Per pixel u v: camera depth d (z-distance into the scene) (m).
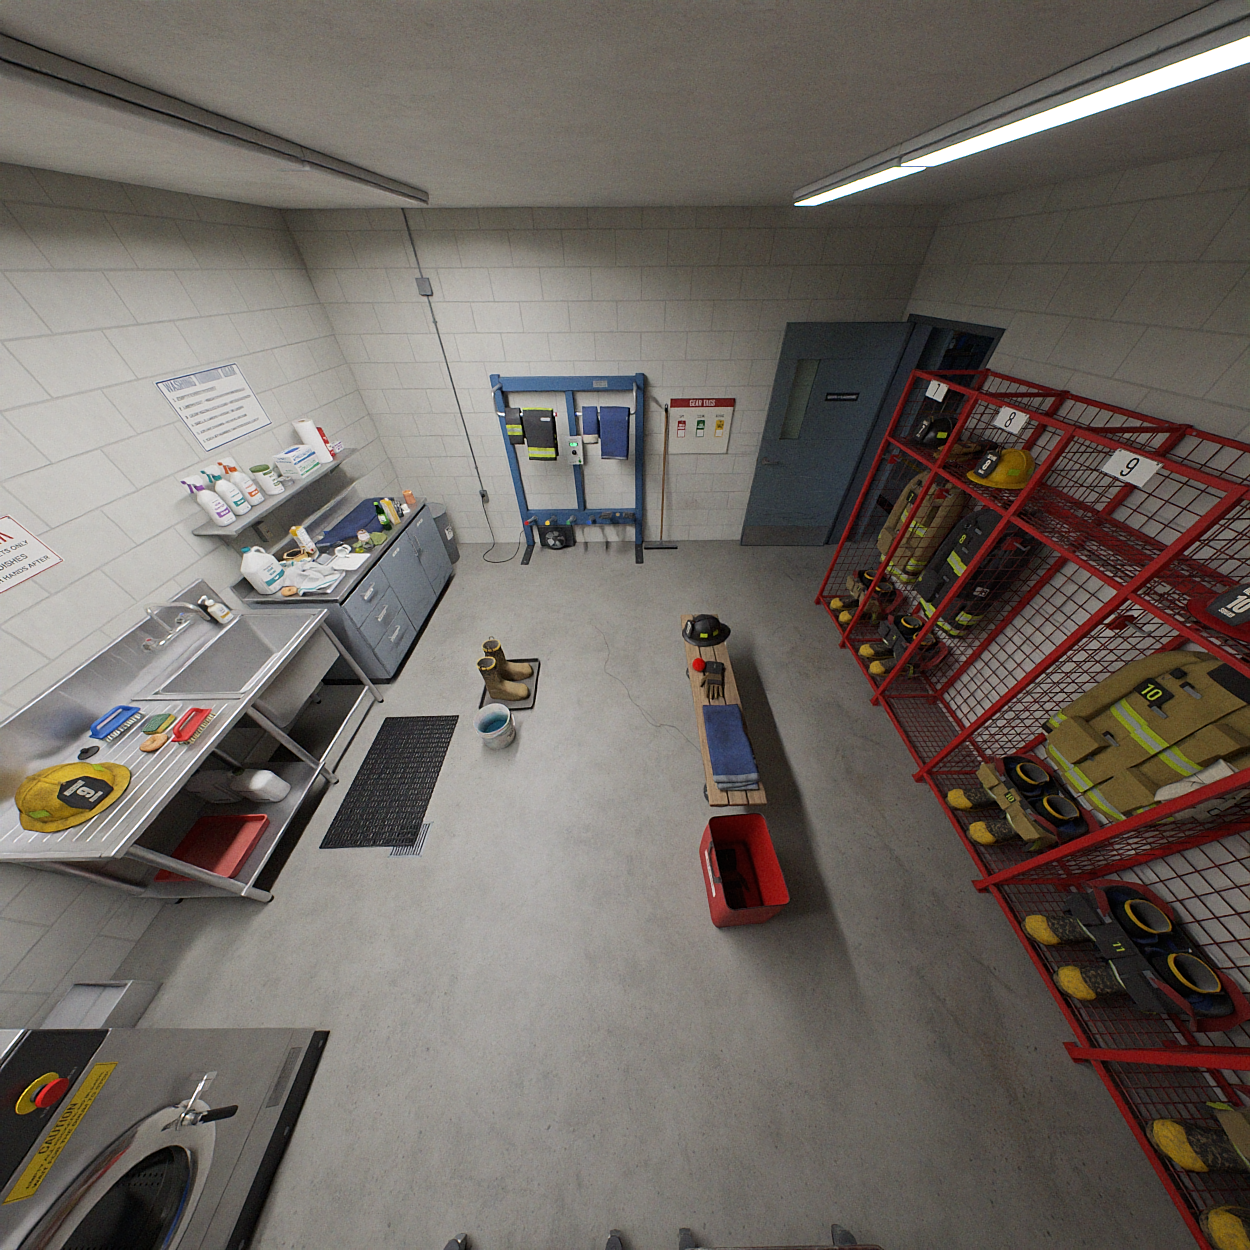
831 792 2.445
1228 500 1.174
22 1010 1.557
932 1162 1.435
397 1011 1.734
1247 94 0.998
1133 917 1.564
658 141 1.338
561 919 1.976
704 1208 1.368
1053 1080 1.578
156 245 2.036
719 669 2.562
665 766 2.578
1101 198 1.881
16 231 1.568
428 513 3.590
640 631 3.534
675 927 1.949
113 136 1.249
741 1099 1.546
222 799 2.152
